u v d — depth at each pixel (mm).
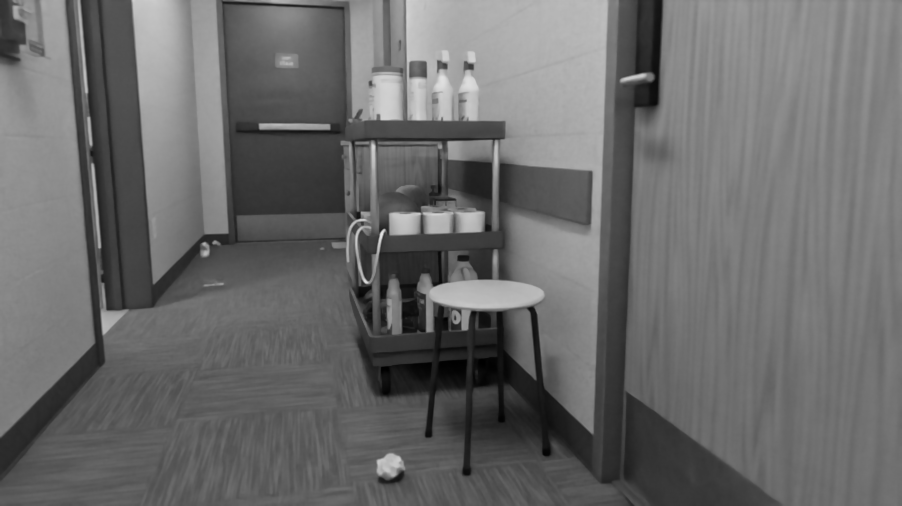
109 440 1895
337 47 5713
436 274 3387
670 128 1371
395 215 2160
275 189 5767
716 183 1229
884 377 891
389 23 5031
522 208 2160
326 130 5756
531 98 2042
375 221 2069
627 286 1577
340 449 1836
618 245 1555
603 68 1568
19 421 1800
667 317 1409
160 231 3810
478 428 1971
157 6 3977
